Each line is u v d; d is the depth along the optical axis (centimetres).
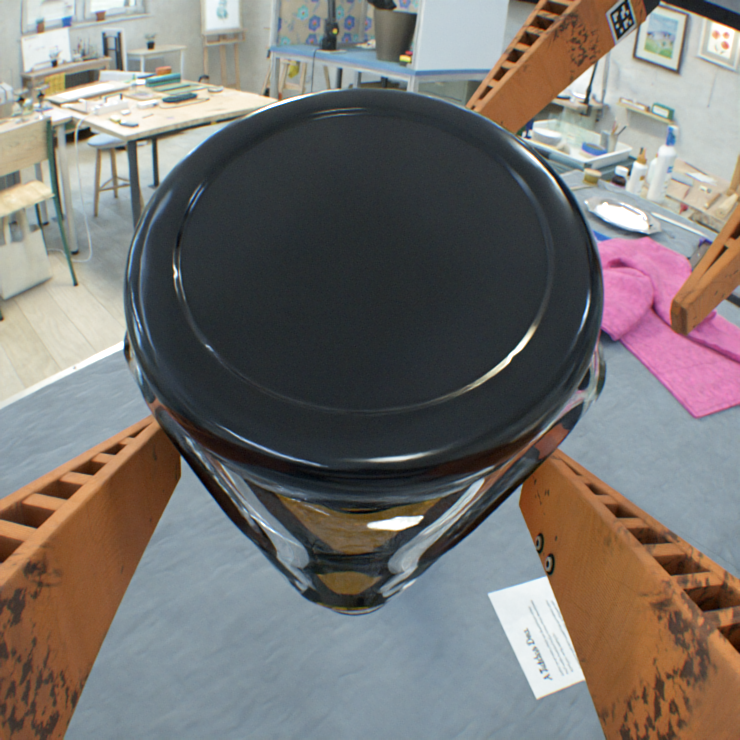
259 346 6.6
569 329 6.7
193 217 7.4
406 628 39.4
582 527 7.8
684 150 305.5
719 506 50.5
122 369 59.4
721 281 10.6
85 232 283.8
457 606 41.2
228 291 6.9
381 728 32.8
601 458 55.3
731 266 10.3
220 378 6.3
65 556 5.5
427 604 41.2
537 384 6.4
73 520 5.8
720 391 65.9
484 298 6.9
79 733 28.6
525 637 39.1
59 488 6.6
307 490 6.1
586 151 187.8
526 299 6.9
